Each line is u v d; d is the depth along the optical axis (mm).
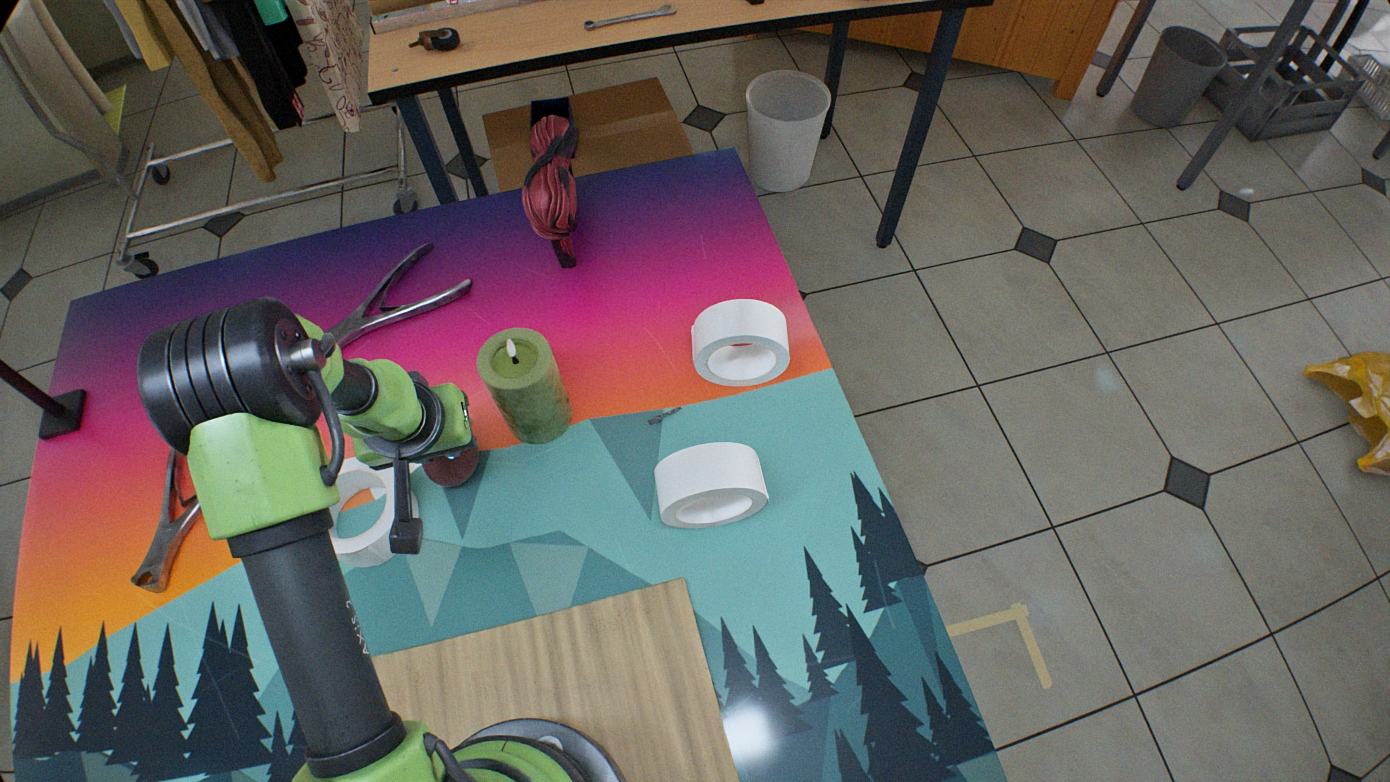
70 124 1895
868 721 622
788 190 2062
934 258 1937
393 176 2121
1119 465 1613
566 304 863
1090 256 1945
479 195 2014
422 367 817
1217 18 2655
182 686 630
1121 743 1303
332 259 905
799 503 729
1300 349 1785
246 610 670
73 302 878
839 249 1954
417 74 1135
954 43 1387
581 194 960
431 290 875
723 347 806
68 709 610
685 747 596
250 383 276
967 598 1460
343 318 855
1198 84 2065
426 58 1159
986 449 1637
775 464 752
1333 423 1665
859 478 743
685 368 814
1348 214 2068
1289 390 1717
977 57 2289
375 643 657
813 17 1221
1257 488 1577
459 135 1819
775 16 1210
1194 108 2316
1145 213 2037
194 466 282
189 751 599
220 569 691
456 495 735
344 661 297
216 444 276
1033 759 1296
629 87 1857
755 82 1915
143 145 2256
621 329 843
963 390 1721
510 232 924
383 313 835
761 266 892
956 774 597
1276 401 1700
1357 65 2380
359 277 888
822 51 2432
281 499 284
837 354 1775
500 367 677
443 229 929
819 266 1923
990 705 1350
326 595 298
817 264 1927
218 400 276
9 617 1411
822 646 656
